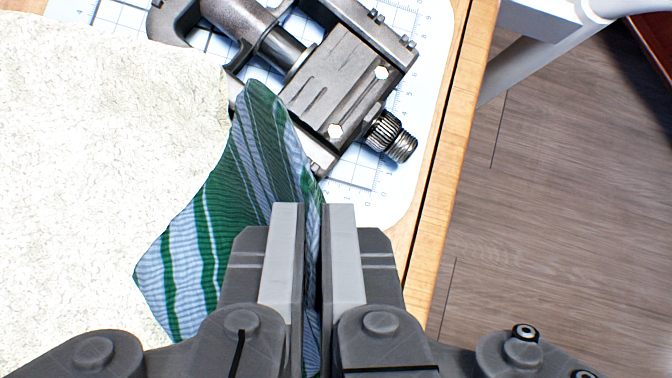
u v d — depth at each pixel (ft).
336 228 0.354
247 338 0.254
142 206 0.762
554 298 3.688
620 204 3.851
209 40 0.858
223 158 0.631
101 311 0.742
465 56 0.936
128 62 0.737
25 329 0.726
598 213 3.816
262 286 0.296
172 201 0.758
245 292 0.313
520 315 3.636
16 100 0.752
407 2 0.918
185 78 0.701
